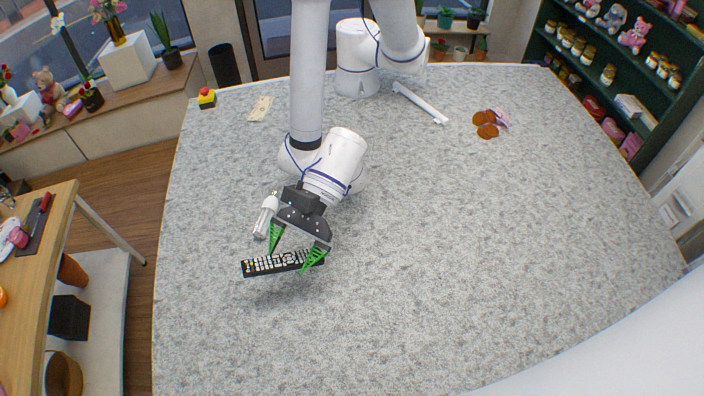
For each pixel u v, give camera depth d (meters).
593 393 0.176
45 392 0.921
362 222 0.914
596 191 0.976
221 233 0.891
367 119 1.168
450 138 1.113
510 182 0.998
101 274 1.354
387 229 0.900
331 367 0.682
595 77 1.520
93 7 1.418
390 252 0.859
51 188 0.999
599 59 1.619
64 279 1.140
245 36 2.188
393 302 0.777
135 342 1.339
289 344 0.713
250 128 1.150
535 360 0.662
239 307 0.764
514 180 1.003
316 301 0.779
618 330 0.484
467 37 2.552
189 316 0.741
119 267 1.386
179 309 0.750
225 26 2.086
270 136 1.121
